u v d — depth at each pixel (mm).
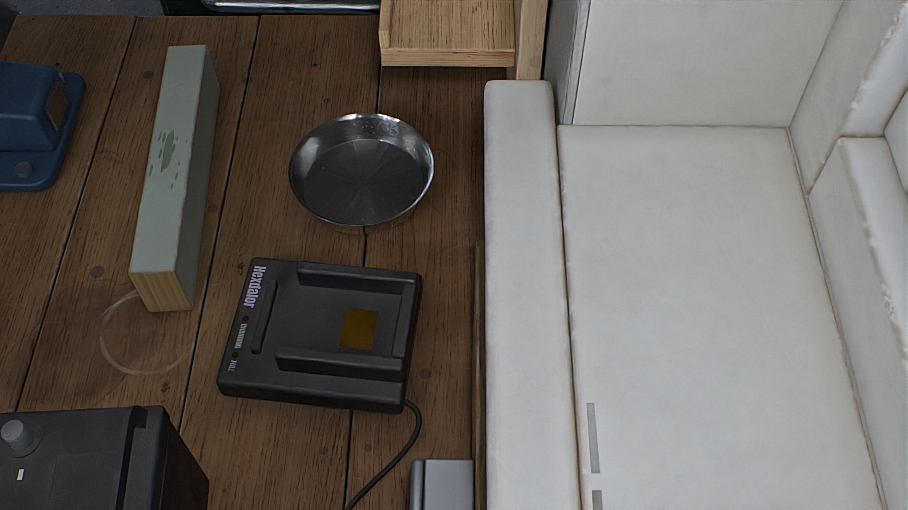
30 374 844
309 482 785
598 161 534
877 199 450
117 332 869
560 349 464
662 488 422
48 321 876
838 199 474
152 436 644
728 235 504
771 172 530
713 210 514
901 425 402
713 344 465
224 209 952
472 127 1018
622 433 438
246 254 920
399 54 667
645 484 423
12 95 946
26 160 972
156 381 840
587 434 437
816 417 442
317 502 775
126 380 840
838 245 473
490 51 664
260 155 994
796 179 527
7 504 616
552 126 551
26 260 916
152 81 1059
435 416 821
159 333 869
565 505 418
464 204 957
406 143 976
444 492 594
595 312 476
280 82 1057
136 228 852
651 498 419
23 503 616
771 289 484
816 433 438
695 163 533
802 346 465
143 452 637
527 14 609
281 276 870
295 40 1097
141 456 636
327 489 782
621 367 458
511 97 563
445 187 970
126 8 2466
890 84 444
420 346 861
